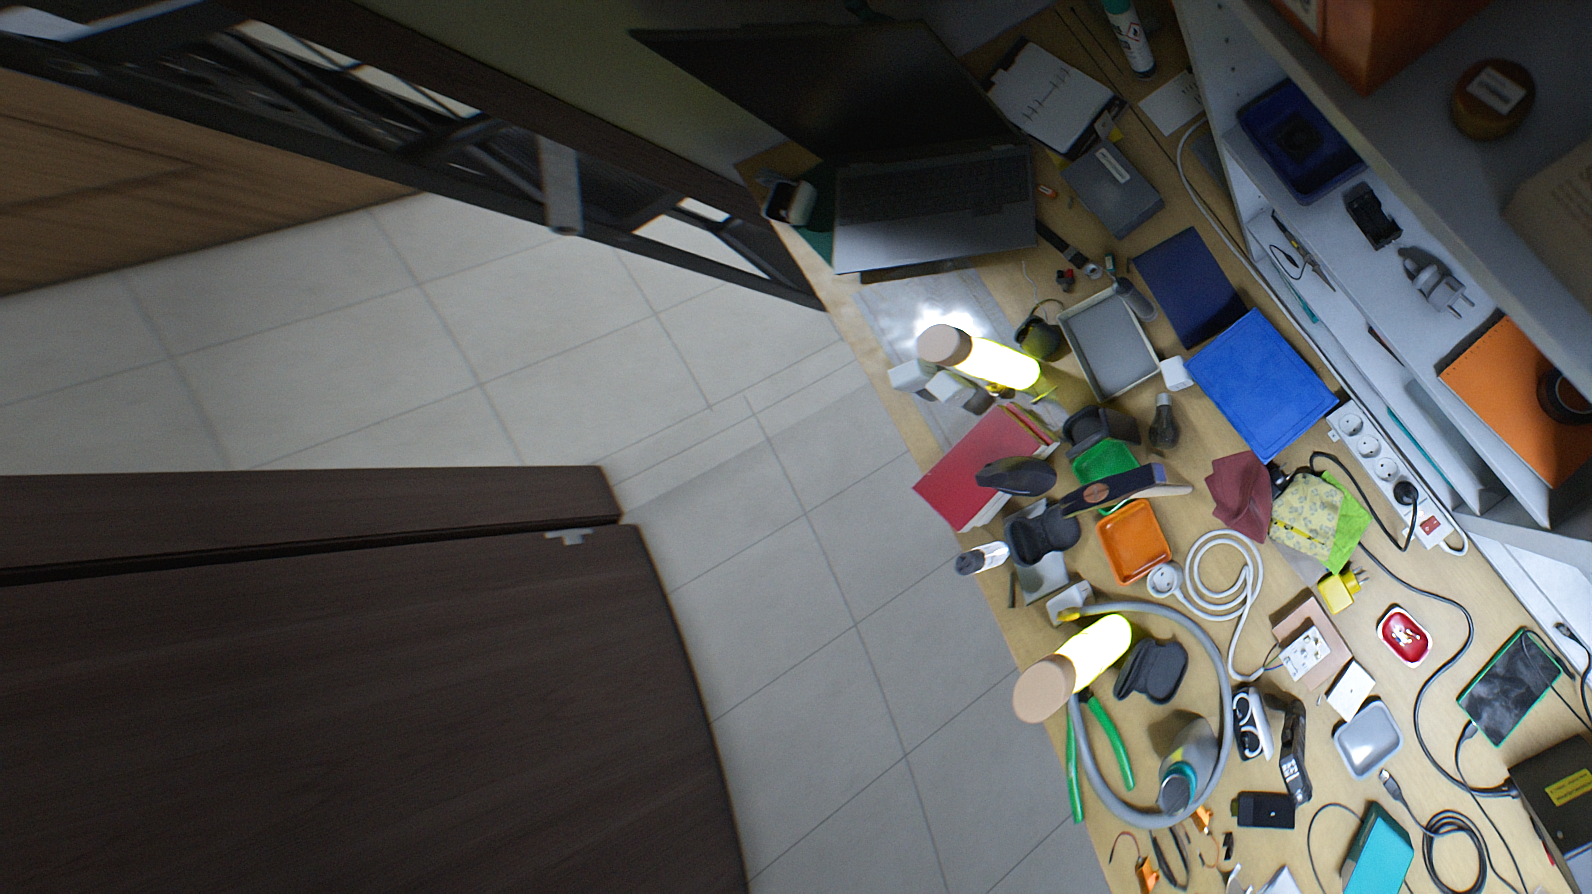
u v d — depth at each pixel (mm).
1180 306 876
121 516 1221
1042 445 803
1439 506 784
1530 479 460
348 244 1880
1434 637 747
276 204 1848
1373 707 727
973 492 790
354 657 1229
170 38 954
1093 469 835
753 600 1549
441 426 1724
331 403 1753
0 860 1010
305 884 1094
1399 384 686
